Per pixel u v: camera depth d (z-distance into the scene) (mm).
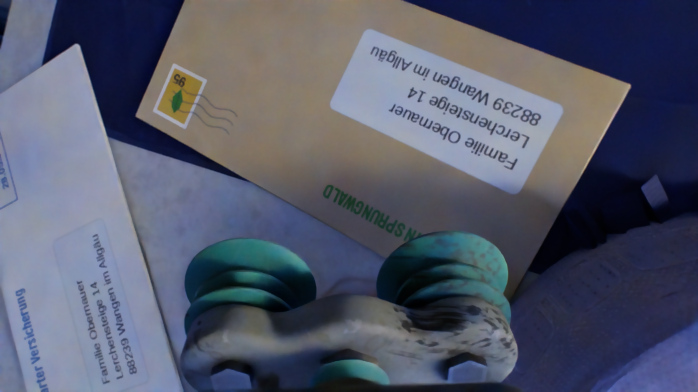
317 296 227
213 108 245
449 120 206
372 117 217
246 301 99
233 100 241
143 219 263
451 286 98
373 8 219
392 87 214
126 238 261
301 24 230
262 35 237
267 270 108
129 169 267
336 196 221
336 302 94
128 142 267
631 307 133
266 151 234
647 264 151
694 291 126
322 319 91
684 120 180
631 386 124
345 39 223
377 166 215
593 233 184
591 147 187
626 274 150
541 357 150
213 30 247
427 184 208
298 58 230
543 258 195
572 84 190
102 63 275
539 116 194
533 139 194
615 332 131
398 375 97
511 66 198
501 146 198
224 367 92
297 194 228
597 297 151
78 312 271
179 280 254
